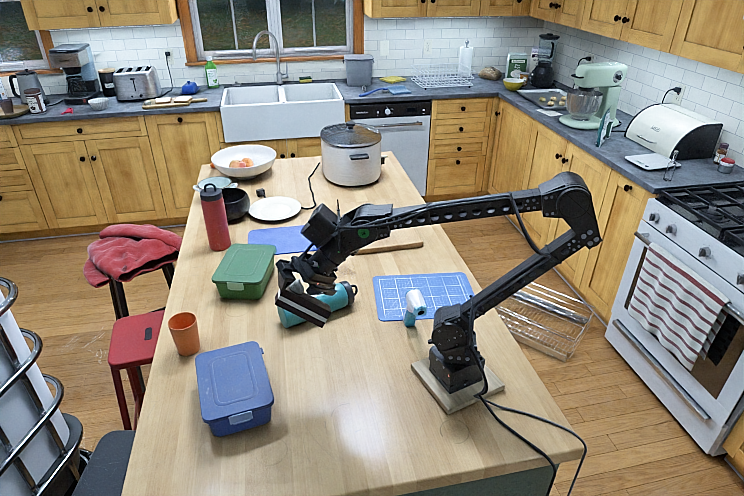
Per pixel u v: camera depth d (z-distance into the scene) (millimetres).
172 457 1006
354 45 3820
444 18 3838
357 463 999
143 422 1080
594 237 904
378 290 1502
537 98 3430
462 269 1605
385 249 1691
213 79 3629
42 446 1573
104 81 3418
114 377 1636
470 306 1051
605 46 3291
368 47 3841
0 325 1361
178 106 3235
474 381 1158
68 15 3062
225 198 1958
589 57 3440
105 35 3434
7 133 3084
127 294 2986
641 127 2640
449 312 1088
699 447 2064
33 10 3000
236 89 3700
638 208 2319
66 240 3536
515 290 1021
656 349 2208
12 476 1457
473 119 3680
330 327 1359
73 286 3053
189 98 3301
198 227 1839
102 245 2100
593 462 2011
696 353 1892
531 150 3249
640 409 2245
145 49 3534
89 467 1281
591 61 3450
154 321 1795
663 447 2068
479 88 3676
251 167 2098
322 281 1057
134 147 3304
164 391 1158
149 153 3337
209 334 1331
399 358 1257
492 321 1383
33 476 1541
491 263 3297
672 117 2525
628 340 2360
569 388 2358
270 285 1526
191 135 3340
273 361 1246
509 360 1251
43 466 1582
